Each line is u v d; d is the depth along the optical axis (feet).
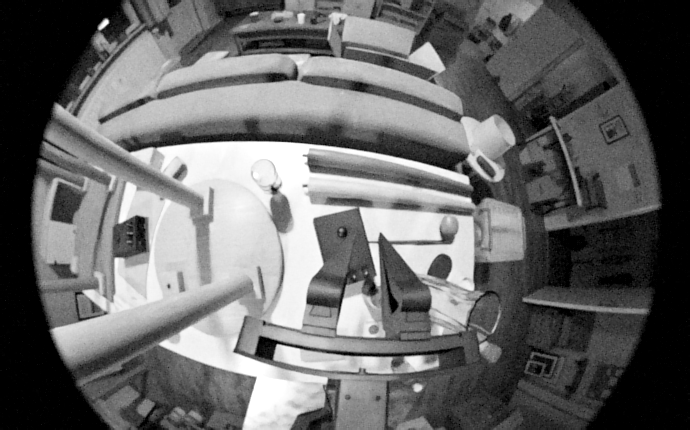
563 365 2.309
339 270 0.374
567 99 4.088
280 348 0.927
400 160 1.270
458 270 1.219
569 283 5.674
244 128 1.180
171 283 0.737
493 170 2.448
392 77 1.159
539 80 4.316
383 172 1.148
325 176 1.150
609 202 1.870
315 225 0.955
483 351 0.724
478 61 6.993
